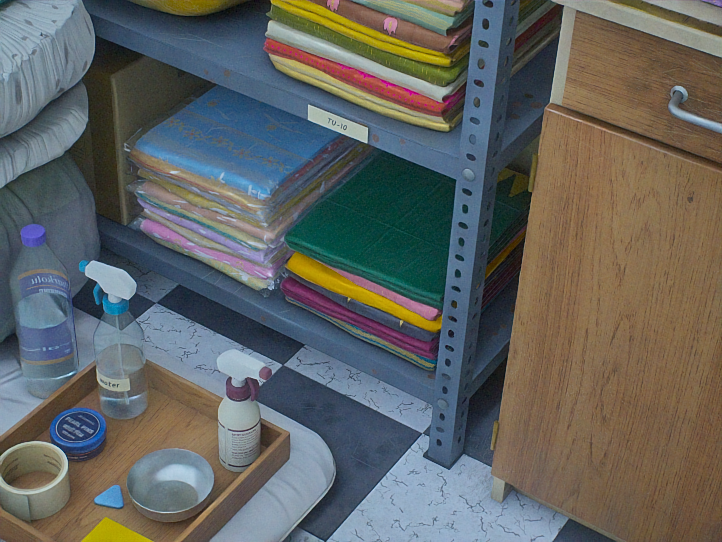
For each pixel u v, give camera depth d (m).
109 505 1.768
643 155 1.487
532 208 1.610
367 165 2.091
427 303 1.860
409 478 1.967
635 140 1.485
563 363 1.709
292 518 1.827
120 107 2.043
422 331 1.910
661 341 1.605
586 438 1.753
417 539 1.881
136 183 2.152
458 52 1.671
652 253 1.547
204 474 1.796
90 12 1.917
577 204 1.571
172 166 2.015
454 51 1.694
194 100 2.199
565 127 1.525
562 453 1.791
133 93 2.059
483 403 2.092
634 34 1.420
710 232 1.490
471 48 1.582
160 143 2.035
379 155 2.113
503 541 1.885
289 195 2.007
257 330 2.197
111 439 1.864
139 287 2.266
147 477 1.797
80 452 1.819
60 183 1.944
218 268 2.081
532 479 1.848
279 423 1.914
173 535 1.740
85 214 1.978
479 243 1.742
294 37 1.756
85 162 2.139
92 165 2.134
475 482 1.966
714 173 1.450
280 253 2.050
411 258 1.915
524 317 1.705
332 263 1.923
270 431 1.841
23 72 1.677
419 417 2.062
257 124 2.087
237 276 2.068
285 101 1.793
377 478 1.964
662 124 1.457
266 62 1.834
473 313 1.821
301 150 2.039
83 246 1.982
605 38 1.442
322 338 1.995
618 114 1.481
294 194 2.029
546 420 1.776
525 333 1.718
